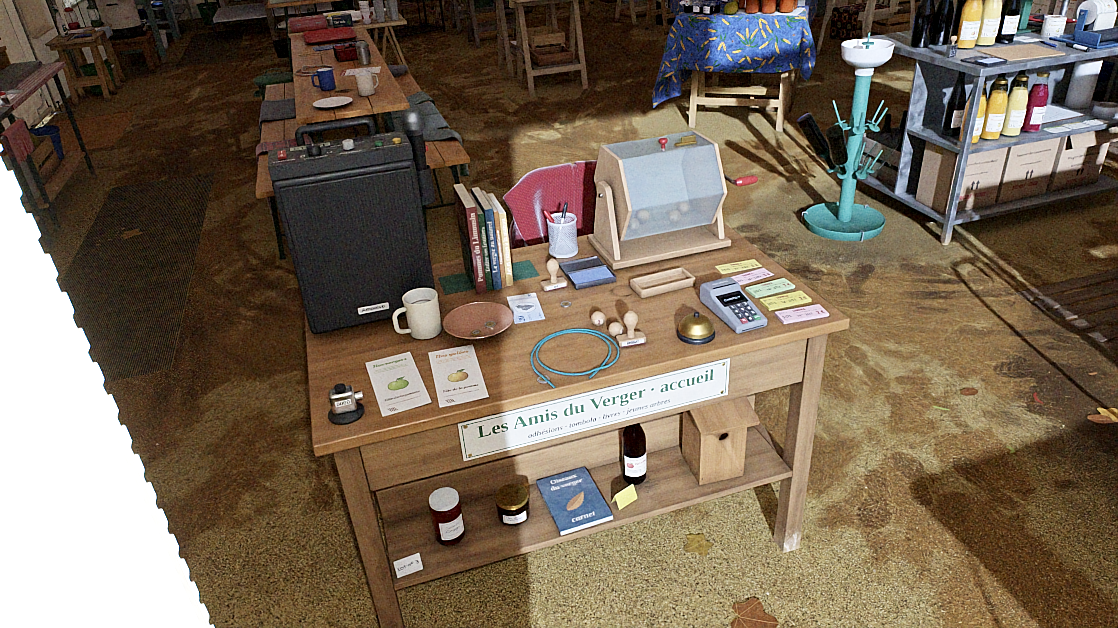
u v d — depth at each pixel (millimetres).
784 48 4872
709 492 1918
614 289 1913
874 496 2278
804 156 4795
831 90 6033
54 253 4200
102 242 4291
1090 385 2667
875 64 3409
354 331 1814
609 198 1958
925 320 3089
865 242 3720
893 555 2087
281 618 2030
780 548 2126
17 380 152
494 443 1629
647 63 7191
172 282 3802
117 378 3083
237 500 2429
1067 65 3844
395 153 1649
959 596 1962
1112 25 3512
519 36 6440
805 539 2153
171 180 5139
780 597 1992
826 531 2174
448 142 3941
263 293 3641
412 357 1701
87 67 7438
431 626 1981
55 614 180
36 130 4957
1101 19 3477
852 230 3760
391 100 3558
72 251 4208
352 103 3554
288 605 2065
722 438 1899
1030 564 2034
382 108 3474
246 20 10926
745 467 1988
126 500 172
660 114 5756
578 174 2560
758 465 1991
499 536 1835
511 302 1885
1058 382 2692
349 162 1628
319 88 3847
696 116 5657
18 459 160
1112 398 2600
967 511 2206
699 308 1809
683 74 5478
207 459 2612
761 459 2010
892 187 3978
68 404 158
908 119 3702
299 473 2522
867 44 3428
